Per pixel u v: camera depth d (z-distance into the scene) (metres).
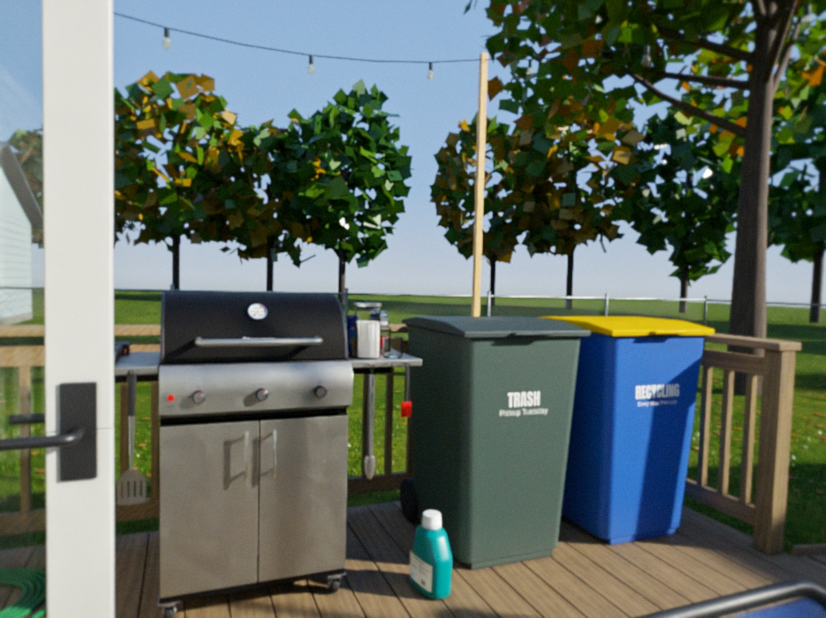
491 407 2.355
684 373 2.725
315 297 2.252
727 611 0.707
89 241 0.695
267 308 2.115
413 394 2.819
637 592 2.272
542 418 2.453
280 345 1.980
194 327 1.975
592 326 2.639
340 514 2.143
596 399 2.654
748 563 2.535
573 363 2.483
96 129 0.691
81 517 0.710
